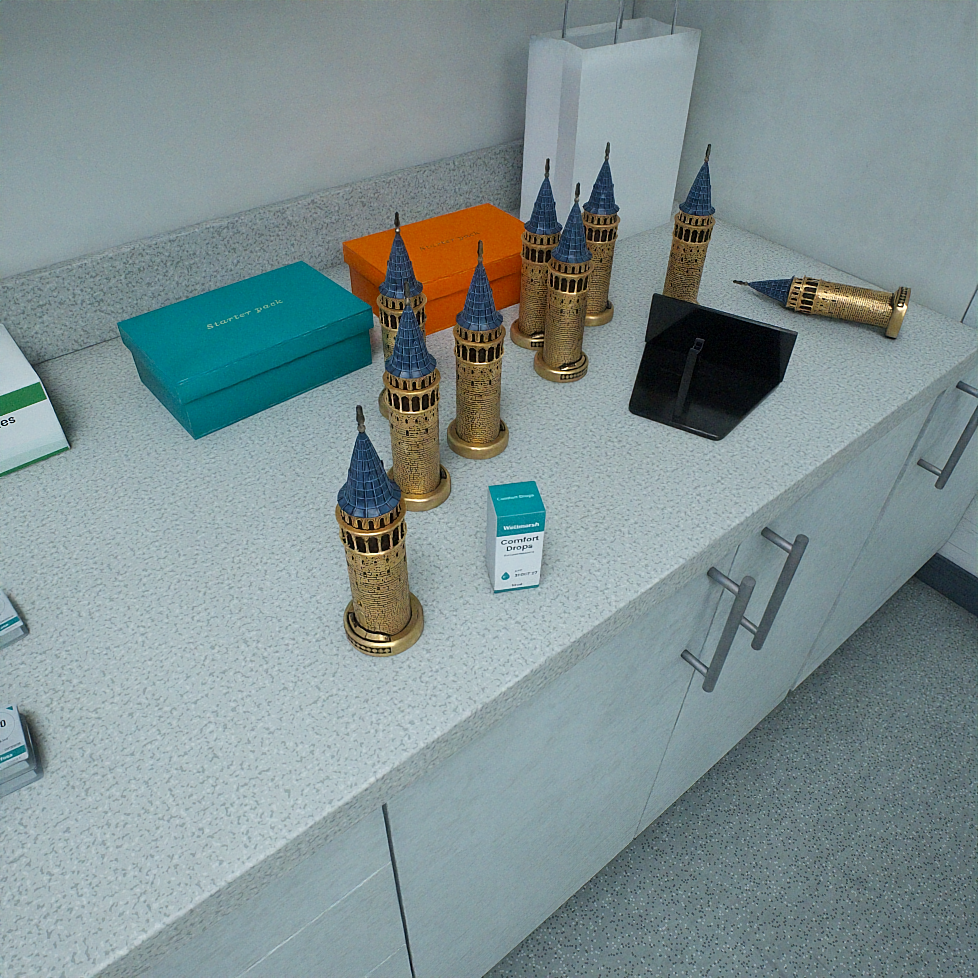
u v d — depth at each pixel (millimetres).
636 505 626
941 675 1572
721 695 1009
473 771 596
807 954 1177
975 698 1530
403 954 740
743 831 1325
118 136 713
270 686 493
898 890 1250
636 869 1275
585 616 541
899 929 1204
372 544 454
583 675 636
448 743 485
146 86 705
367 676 500
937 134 804
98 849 412
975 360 846
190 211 798
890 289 919
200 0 694
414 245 830
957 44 752
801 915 1221
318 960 606
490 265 808
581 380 759
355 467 426
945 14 748
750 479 653
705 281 922
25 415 621
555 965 1164
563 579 566
